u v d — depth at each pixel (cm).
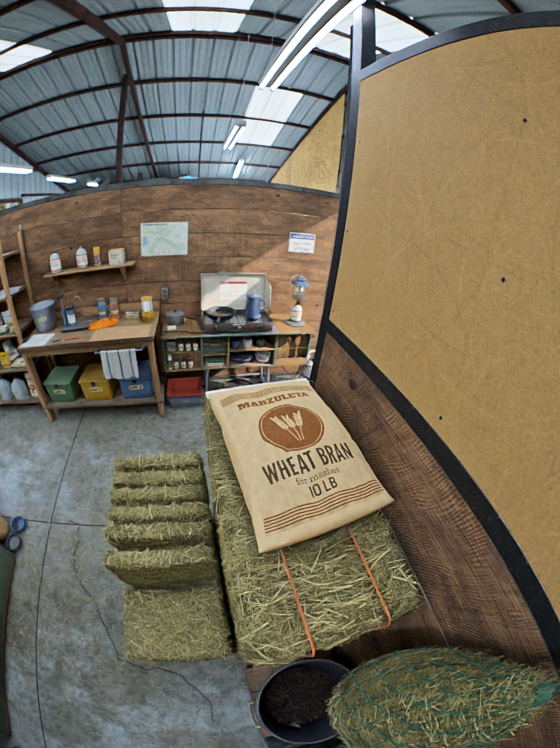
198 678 82.3
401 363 61.7
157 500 99.8
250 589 46.0
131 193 184.2
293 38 57.6
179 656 64.1
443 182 38.5
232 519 59.6
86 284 217.9
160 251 220.1
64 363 255.3
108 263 211.6
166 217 204.2
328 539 58.1
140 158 559.1
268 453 65.8
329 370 100.7
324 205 224.4
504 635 20.3
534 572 20.9
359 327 78.9
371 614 41.1
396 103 40.8
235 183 199.4
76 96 245.1
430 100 31.3
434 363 50.8
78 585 114.5
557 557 17.7
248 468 64.5
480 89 19.0
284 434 69.6
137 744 36.3
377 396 72.4
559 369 23.3
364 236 69.9
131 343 204.8
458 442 44.3
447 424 47.5
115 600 113.6
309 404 81.0
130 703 59.8
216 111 394.8
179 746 41.4
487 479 36.3
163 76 260.6
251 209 216.0
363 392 79.3
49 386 212.6
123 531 85.6
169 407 266.6
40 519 144.5
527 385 29.3
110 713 50.0
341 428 73.8
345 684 33.9
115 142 451.8
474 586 32.8
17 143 300.7
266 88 321.1
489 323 36.2
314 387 115.1
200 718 60.3
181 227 212.4
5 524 125.4
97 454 206.4
